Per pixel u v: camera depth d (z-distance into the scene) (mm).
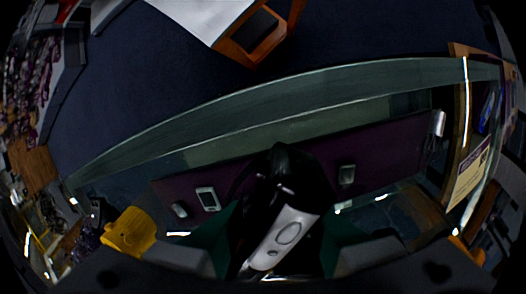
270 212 74
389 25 731
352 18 769
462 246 100
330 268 54
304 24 834
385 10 684
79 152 1404
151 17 828
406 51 782
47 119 1018
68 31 560
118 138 1250
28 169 894
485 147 85
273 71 974
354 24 785
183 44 925
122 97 1091
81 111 1166
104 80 1029
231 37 694
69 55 687
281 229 72
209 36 246
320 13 789
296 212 67
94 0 552
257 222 80
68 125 1259
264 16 642
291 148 105
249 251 86
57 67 648
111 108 1135
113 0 608
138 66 987
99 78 1020
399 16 674
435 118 86
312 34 856
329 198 70
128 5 753
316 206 68
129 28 850
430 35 654
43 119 909
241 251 91
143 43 913
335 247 52
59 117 1226
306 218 68
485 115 67
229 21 234
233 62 967
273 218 73
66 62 672
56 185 2024
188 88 1047
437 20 551
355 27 793
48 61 552
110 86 1053
